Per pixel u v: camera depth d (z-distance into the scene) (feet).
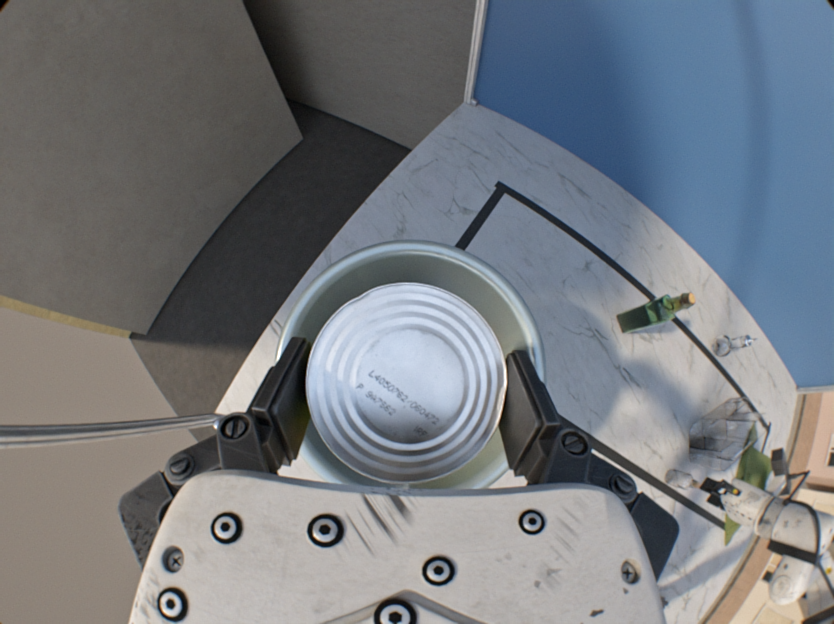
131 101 1.909
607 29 1.002
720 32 0.496
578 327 1.820
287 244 4.759
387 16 2.517
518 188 2.054
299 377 0.317
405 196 2.042
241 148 4.155
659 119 1.308
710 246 1.759
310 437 0.901
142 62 1.655
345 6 2.550
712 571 1.232
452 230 1.976
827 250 0.693
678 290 1.869
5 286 1.241
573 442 0.248
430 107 3.814
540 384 0.304
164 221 3.635
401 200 2.035
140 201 2.997
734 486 0.901
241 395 1.752
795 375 1.546
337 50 3.495
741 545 1.244
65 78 0.880
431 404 0.338
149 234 3.481
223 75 2.832
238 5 2.060
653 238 1.969
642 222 2.001
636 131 1.529
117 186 2.485
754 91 0.596
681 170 1.489
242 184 4.741
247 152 4.332
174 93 2.392
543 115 1.981
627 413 1.682
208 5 1.738
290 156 5.214
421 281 1.222
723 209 1.409
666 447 1.606
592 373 1.752
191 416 1.453
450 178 2.074
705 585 1.196
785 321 1.411
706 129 1.078
